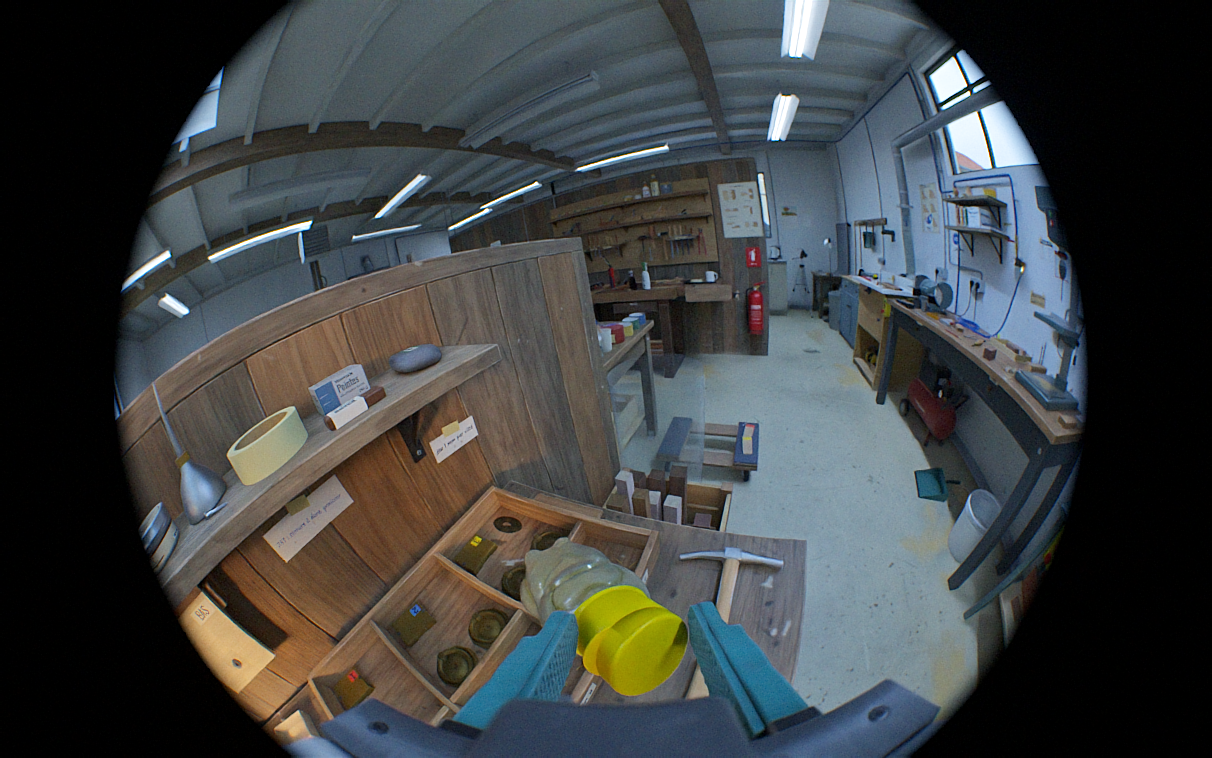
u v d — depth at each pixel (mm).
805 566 282
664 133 3384
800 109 2039
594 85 1615
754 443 1540
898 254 1824
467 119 2069
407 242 5586
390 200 2853
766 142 3470
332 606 224
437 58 955
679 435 1761
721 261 2766
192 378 97
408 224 4523
